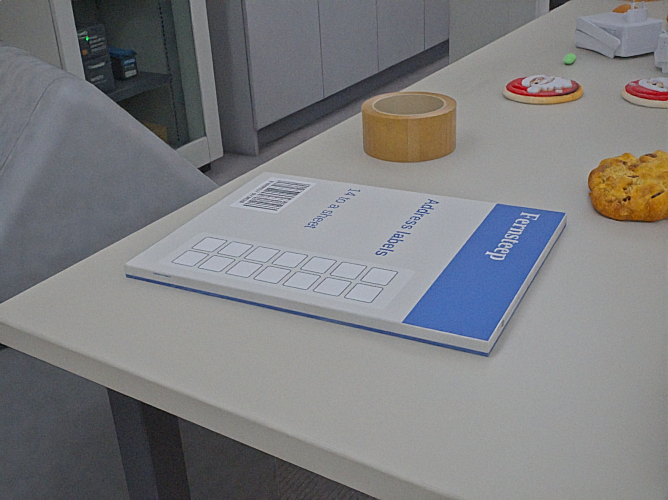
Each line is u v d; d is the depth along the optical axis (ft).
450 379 1.718
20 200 2.704
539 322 1.895
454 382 1.708
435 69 13.602
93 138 2.774
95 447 3.187
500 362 1.762
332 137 3.166
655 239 2.234
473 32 7.843
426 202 2.451
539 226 2.257
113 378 1.872
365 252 2.179
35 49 7.854
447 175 2.743
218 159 10.304
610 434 1.534
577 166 2.745
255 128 10.157
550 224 2.264
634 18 3.908
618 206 2.321
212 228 2.376
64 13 7.580
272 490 3.835
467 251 2.149
